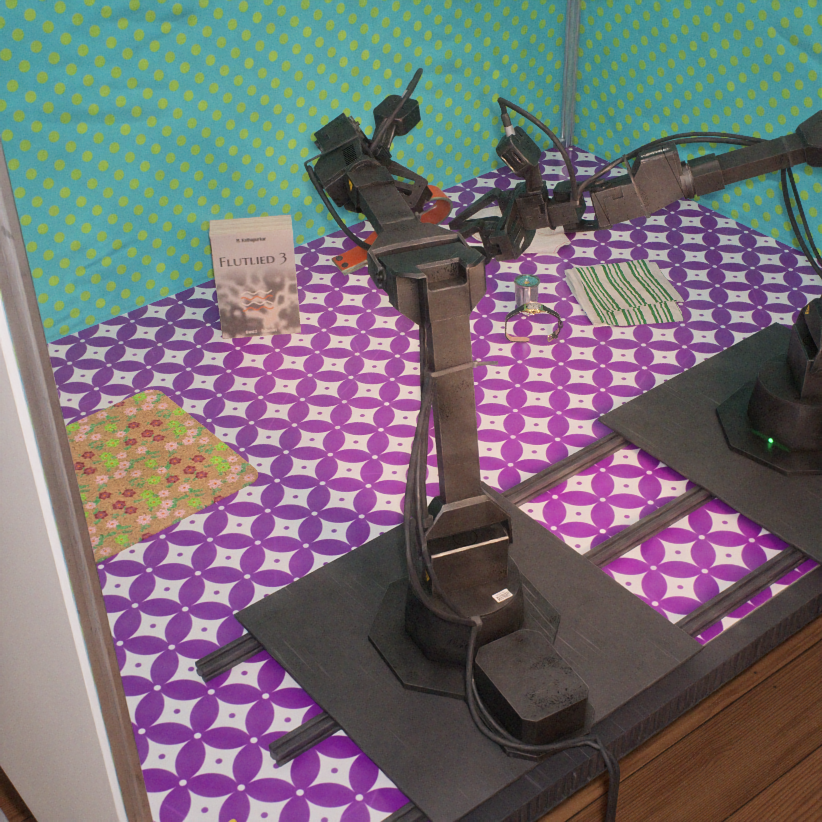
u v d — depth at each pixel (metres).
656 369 1.947
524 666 1.375
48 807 1.237
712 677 1.487
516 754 1.342
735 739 2.280
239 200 2.143
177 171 2.042
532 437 1.821
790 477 1.699
